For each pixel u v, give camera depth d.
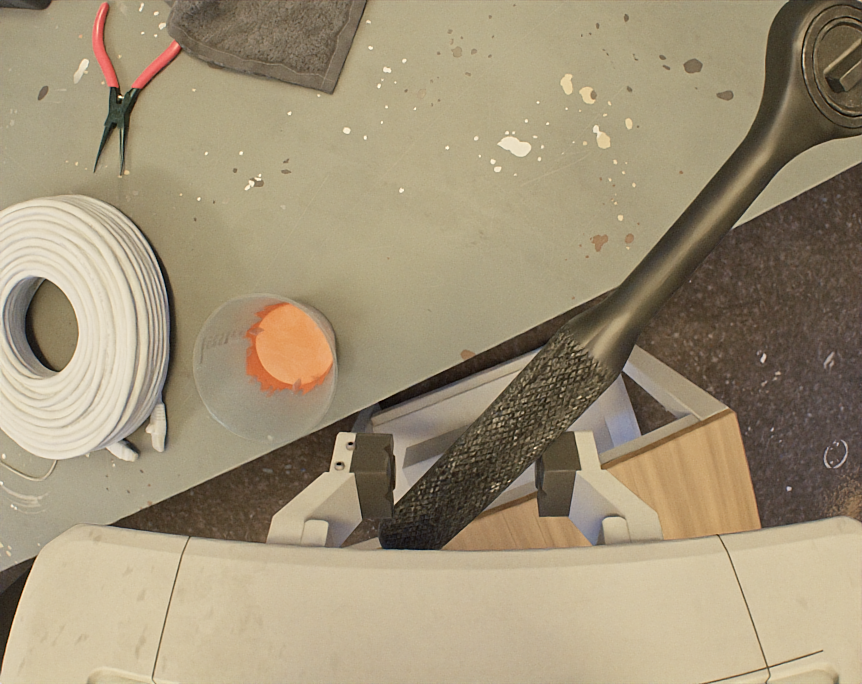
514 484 0.986
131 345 0.338
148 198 0.382
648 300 0.137
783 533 0.121
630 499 0.145
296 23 0.357
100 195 0.382
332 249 0.386
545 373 0.146
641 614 0.109
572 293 0.388
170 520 1.277
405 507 0.167
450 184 0.379
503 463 0.152
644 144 0.373
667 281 0.135
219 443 0.406
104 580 0.115
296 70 0.361
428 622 0.111
